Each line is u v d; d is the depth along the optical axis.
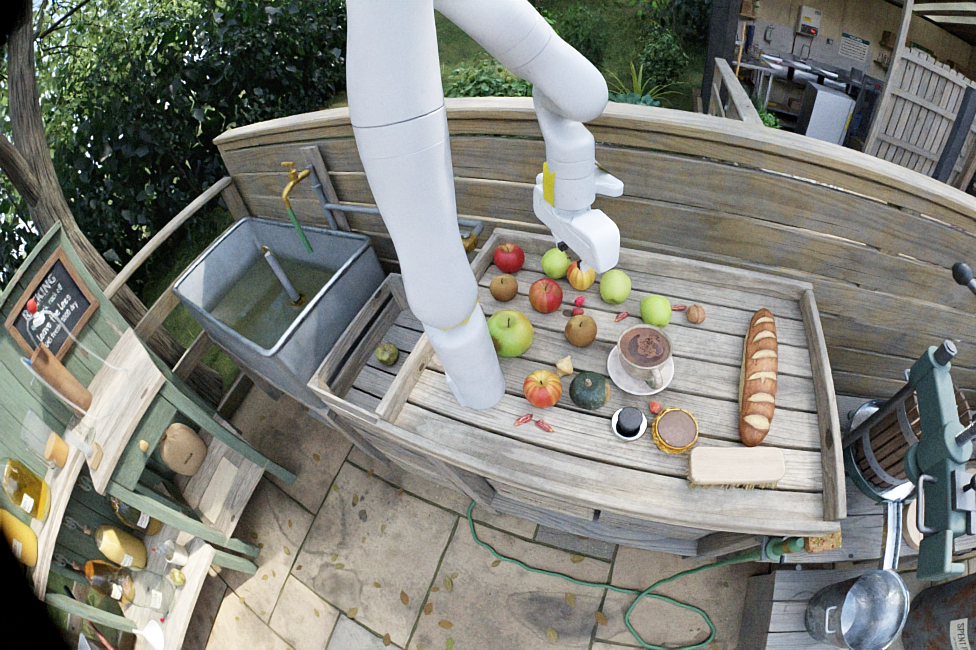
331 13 3.313
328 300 0.891
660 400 0.636
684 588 0.966
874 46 3.507
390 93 0.242
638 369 0.607
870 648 0.430
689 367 0.686
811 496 0.480
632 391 0.631
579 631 0.868
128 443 0.429
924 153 2.499
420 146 0.286
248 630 0.600
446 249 0.369
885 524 0.609
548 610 0.922
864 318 0.870
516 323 0.672
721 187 0.753
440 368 0.681
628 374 0.651
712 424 0.596
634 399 0.638
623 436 0.576
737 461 0.502
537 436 0.587
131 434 0.442
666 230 0.874
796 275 0.850
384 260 1.279
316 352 0.863
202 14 1.531
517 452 0.564
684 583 0.980
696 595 0.943
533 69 0.349
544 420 0.609
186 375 1.041
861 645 0.471
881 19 3.178
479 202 0.964
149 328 0.837
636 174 0.790
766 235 0.801
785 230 0.775
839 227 0.720
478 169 0.887
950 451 0.345
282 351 0.739
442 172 0.323
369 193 1.046
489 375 0.570
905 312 0.806
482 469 0.514
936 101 2.133
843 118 2.938
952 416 0.394
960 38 2.751
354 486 1.191
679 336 0.741
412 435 0.546
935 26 2.794
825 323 0.928
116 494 0.331
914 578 0.776
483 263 0.861
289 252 1.259
